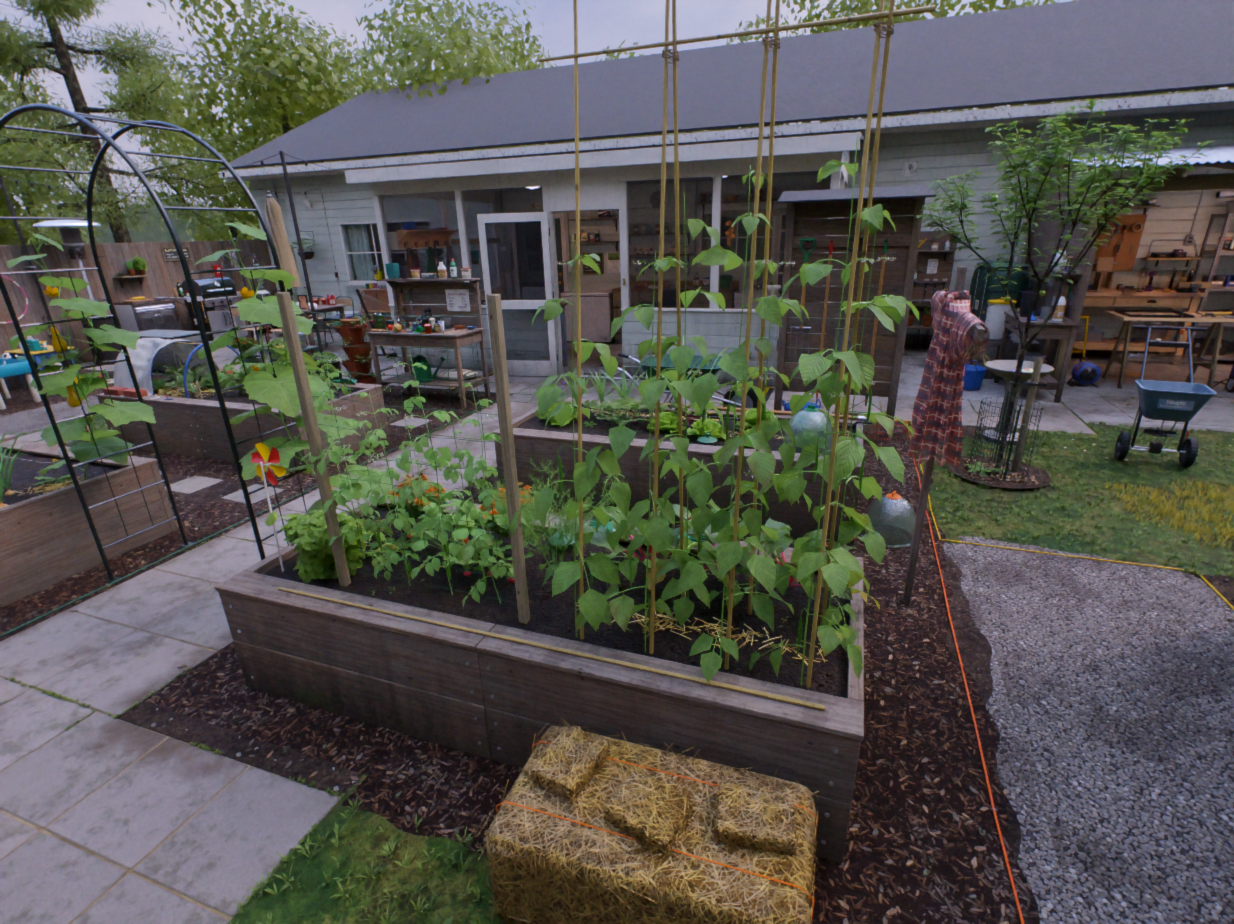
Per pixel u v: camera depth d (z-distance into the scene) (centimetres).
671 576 248.3
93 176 304.8
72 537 351.6
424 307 714.5
